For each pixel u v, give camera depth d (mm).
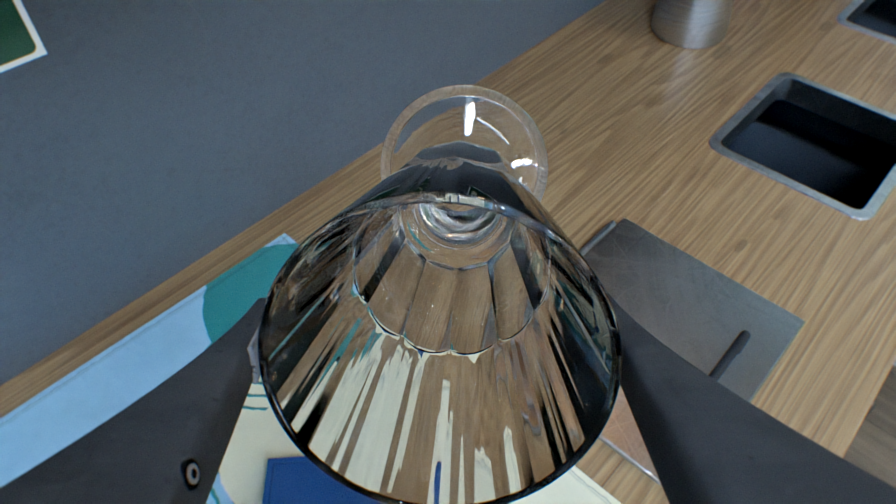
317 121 711
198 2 535
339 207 742
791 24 1020
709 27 944
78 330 617
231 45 580
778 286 671
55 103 491
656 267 674
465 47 843
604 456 548
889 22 1244
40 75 473
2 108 465
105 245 590
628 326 143
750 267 688
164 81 549
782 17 1034
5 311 550
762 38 992
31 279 553
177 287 663
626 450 542
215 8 549
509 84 906
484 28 852
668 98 887
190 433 110
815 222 733
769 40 988
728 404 116
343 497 513
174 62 547
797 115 1043
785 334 620
